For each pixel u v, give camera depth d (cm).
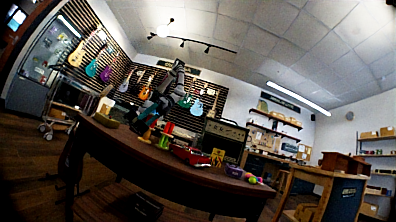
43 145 58.7
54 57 100.5
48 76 99.8
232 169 45.6
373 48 55.7
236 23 166.6
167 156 46.2
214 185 34.6
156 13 182.9
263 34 166.3
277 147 289.3
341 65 124.9
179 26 209.1
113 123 49.0
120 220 41.7
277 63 215.4
